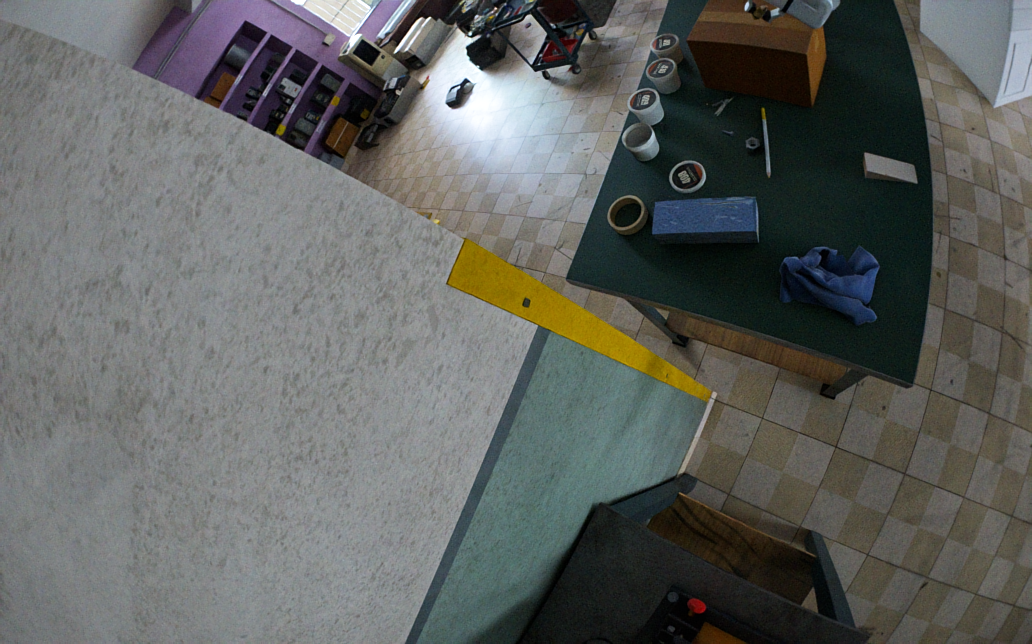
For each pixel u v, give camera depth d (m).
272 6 2.975
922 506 0.677
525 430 0.448
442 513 0.383
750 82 0.633
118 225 0.126
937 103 0.768
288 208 0.201
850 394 0.974
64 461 0.111
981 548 0.426
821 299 0.493
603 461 0.660
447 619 0.459
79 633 0.088
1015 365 0.502
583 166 1.993
